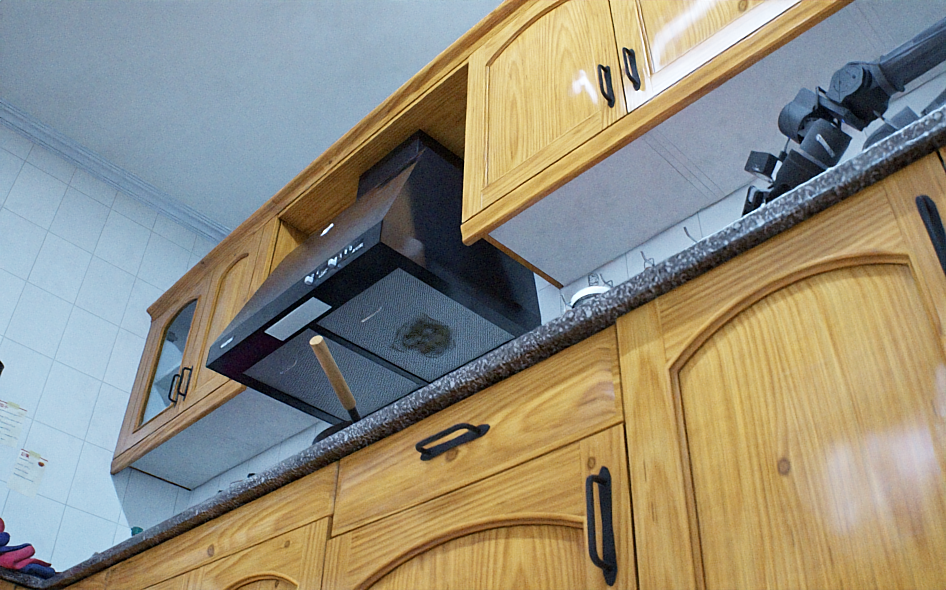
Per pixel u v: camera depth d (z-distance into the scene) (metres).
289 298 1.919
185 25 2.834
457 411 1.138
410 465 1.153
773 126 1.603
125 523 2.794
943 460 0.637
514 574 0.923
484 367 1.102
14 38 2.856
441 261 1.838
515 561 0.931
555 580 0.876
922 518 0.626
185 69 2.987
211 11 2.790
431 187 1.990
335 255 1.844
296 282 1.933
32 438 2.681
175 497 2.987
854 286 0.778
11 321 2.807
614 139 1.593
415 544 1.064
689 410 0.864
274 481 1.389
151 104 3.118
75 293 3.053
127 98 3.093
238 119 3.181
